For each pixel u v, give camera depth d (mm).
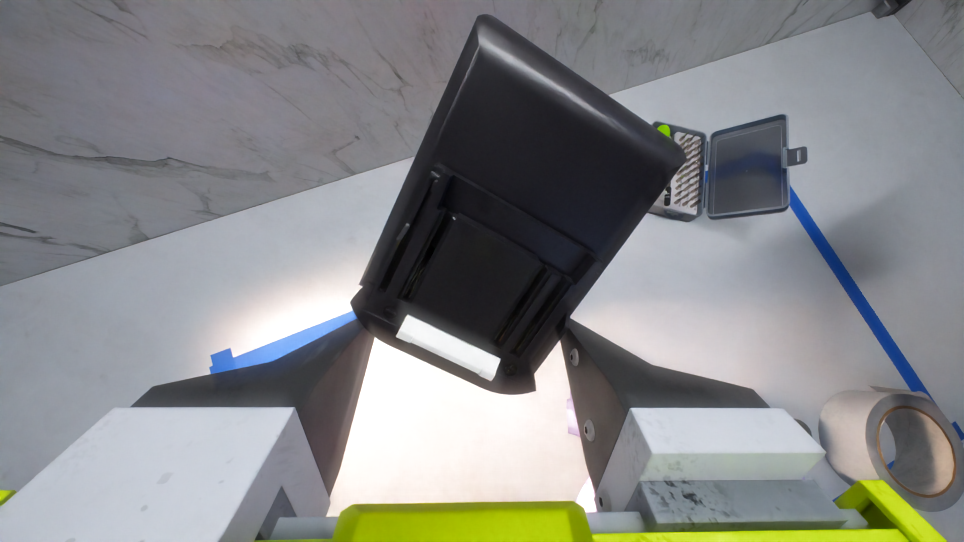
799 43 513
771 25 465
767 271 415
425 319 105
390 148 380
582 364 107
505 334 108
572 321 128
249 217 374
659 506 67
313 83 270
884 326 411
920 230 450
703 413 75
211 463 60
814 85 496
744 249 420
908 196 462
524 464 339
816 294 414
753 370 383
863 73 510
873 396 351
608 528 68
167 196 316
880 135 484
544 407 353
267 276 360
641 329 383
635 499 72
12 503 53
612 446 84
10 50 183
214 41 217
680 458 67
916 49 533
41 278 340
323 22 232
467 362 107
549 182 106
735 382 378
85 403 318
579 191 107
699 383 87
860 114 490
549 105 98
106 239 335
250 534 57
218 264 359
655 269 402
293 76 259
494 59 94
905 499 319
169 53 213
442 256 97
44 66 195
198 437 64
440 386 349
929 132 493
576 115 99
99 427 65
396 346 109
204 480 57
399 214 111
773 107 479
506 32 95
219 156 298
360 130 337
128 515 52
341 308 359
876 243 439
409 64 290
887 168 470
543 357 110
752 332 394
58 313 334
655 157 104
